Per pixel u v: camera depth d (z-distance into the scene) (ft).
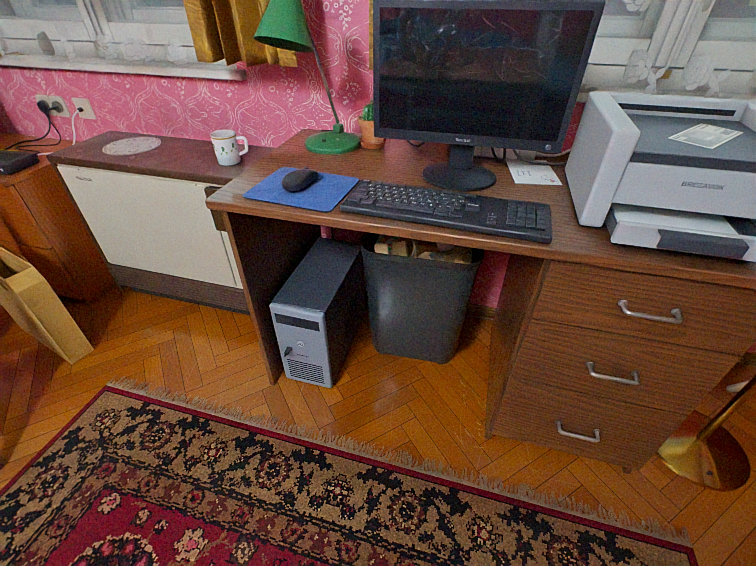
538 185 3.124
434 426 4.117
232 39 3.559
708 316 2.435
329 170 3.367
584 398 3.173
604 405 3.159
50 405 4.320
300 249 4.578
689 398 2.875
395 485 3.608
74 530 3.316
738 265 2.259
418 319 4.306
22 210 4.582
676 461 3.760
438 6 2.512
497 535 3.285
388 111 2.994
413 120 2.988
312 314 3.745
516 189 3.065
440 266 3.741
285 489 3.581
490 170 3.288
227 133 4.219
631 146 2.209
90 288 5.574
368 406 4.308
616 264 2.336
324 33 3.848
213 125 4.822
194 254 4.819
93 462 3.780
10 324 5.325
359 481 3.637
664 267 2.267
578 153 2.908
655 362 2.761
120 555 3.173
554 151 2.867
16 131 5.799
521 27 2.467
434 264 3.741
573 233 2.541
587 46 2.441
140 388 4.498
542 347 2.963
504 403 3.487
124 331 5.220
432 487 3.594
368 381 4.574
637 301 2.507
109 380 4.587
